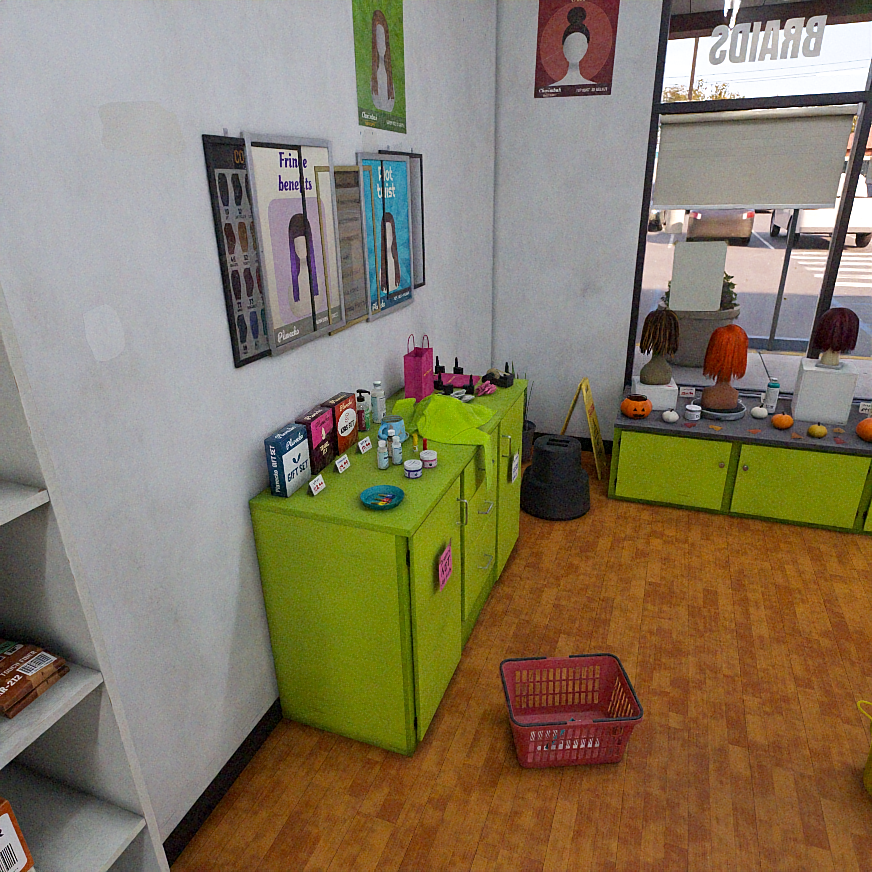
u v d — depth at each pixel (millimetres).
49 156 1201
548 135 3774
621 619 2740
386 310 2667
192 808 1846
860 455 3193
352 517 1818
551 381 4345
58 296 1254
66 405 1300
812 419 3504
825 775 2008
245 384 1850
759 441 3314
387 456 2104
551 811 1915
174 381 1579
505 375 3011
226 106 1637
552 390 4367
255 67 1725
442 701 2330
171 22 1437
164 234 1492
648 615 2760
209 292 1660
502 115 3823
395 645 1935
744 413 3661
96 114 1285
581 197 3837
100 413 1381
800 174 3467
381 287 2612
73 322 1292
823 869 1737
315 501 1915
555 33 3563
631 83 3524
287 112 1884
